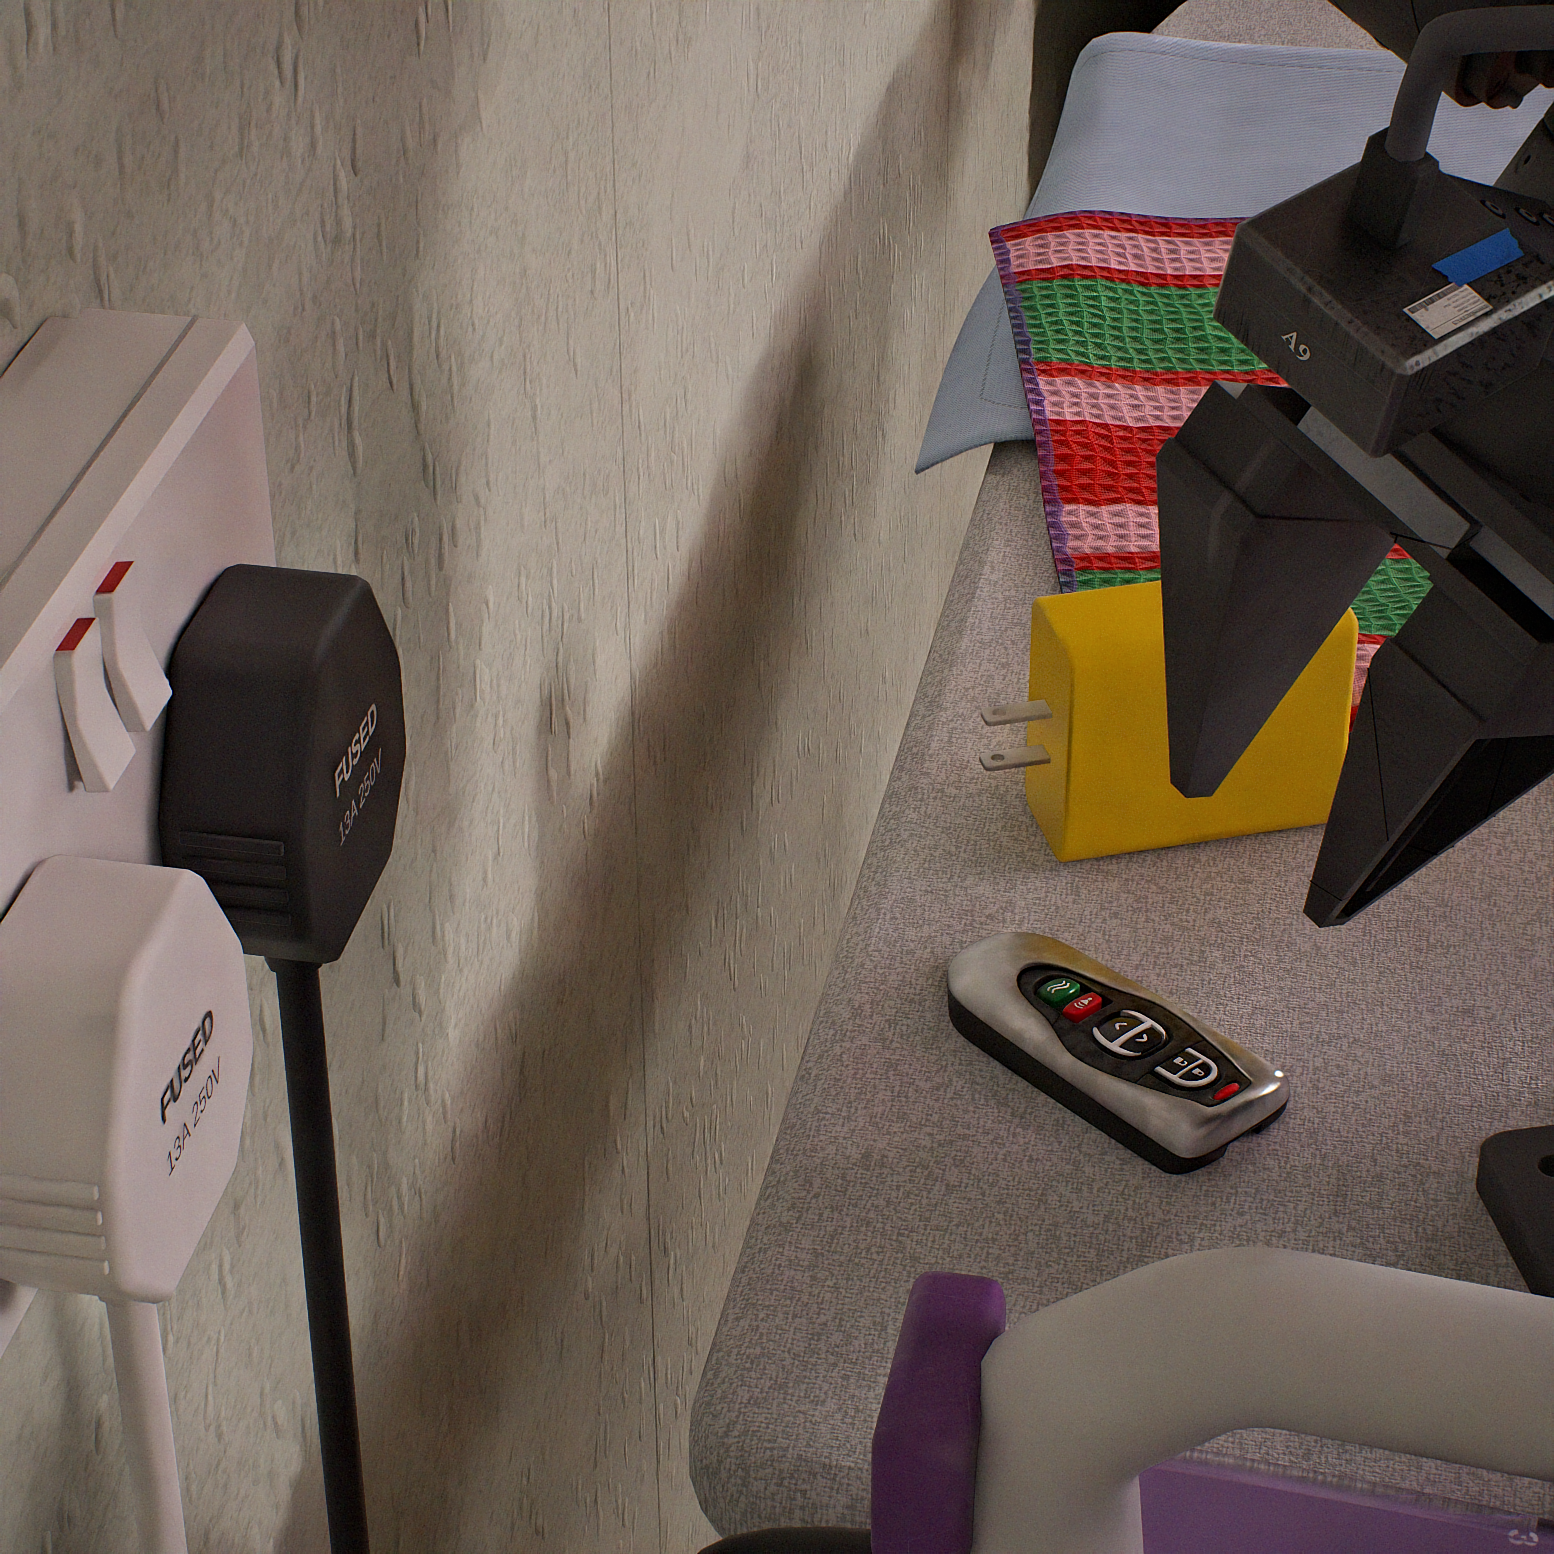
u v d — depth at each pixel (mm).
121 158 566
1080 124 1227
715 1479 723
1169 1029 809
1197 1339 566
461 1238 853
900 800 905
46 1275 461
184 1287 654
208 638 514
